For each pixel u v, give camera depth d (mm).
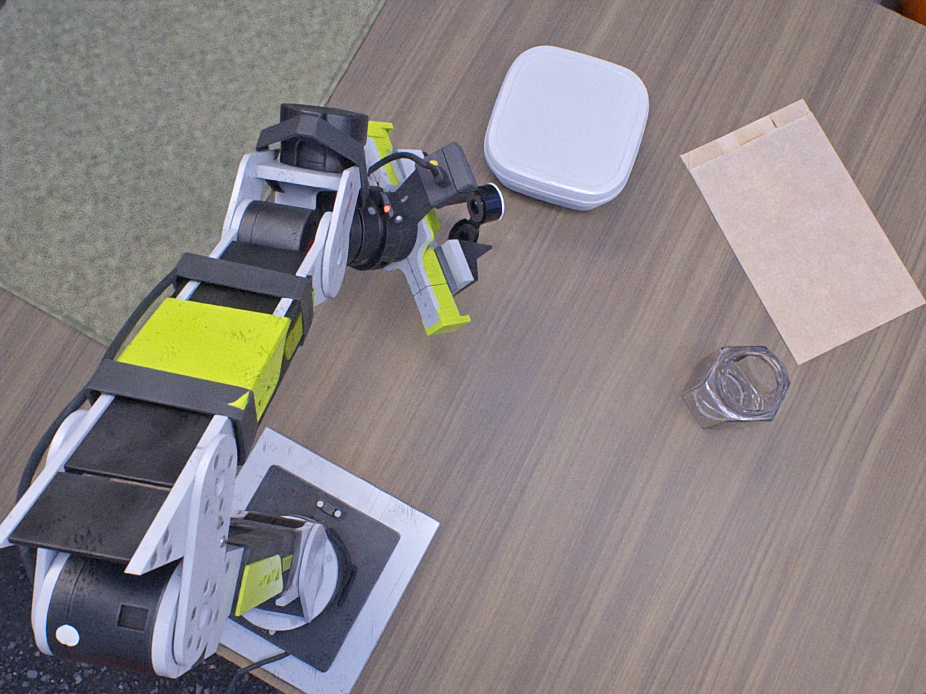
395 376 796
